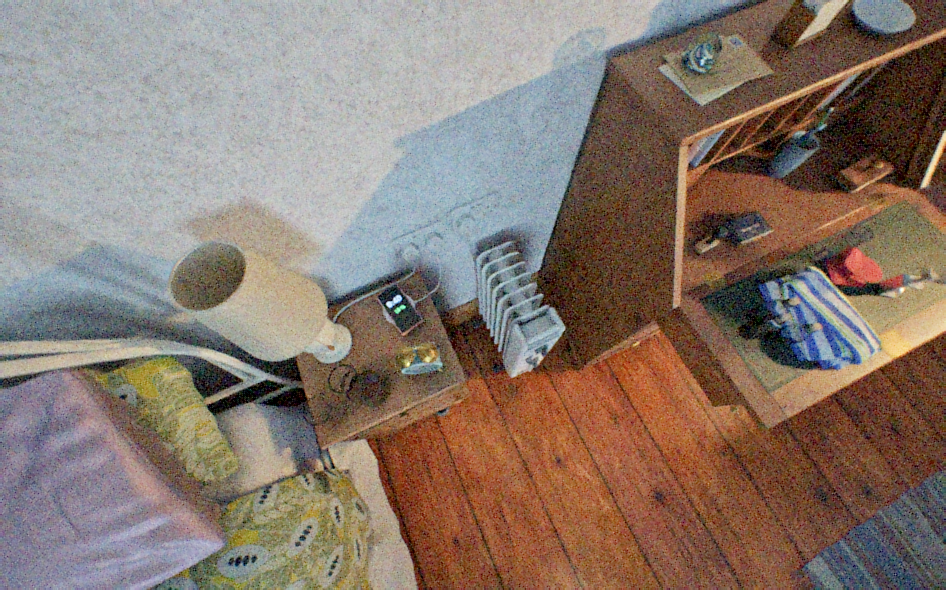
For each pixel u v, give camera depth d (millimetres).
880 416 1341
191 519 564
